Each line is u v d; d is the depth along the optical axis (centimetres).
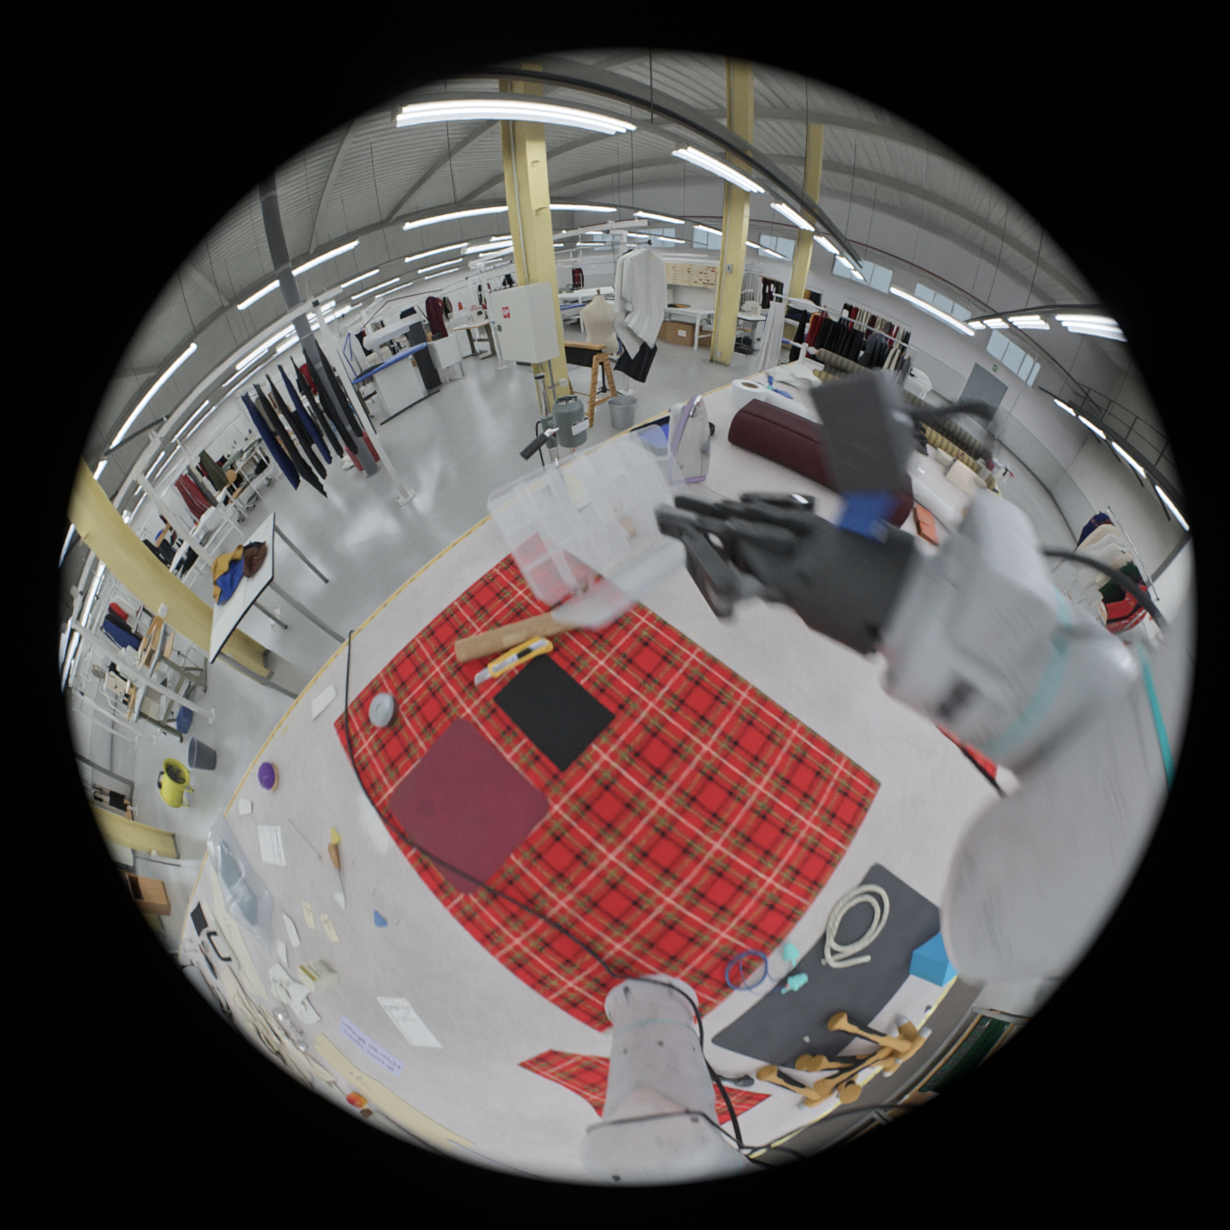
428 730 53.8
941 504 81.0
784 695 56.9
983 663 7.6
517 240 119.8
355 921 30.2
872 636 13.1
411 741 52.4
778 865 41.0
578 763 51.7
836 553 13.1
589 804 48.1
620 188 559.8
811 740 52.0
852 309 297.5
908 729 50.9
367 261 413.9
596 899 39.6
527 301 144.4
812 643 62.2
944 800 41.2
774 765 50.3
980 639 7.1
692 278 349.8
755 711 55.5
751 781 49.2
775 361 328.2
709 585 16.8
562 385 228.4
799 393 135.7
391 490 243.7
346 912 30.7
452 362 366.0
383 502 235.0
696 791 48.9
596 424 276.3
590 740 53.6
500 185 376.1
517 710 56.3
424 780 48.5
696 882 40.8
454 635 64.3
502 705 56.7
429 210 380.8
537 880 41.0
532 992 28.6
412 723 54.3
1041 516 285.1
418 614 67.3
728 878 40.7
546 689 58.3
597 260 989.5
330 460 165.1
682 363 387.0
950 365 490.2
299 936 21.7
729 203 161.0
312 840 37.8
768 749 51.9
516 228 110.0
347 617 172.9
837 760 49.6
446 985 26.6
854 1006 19.5
